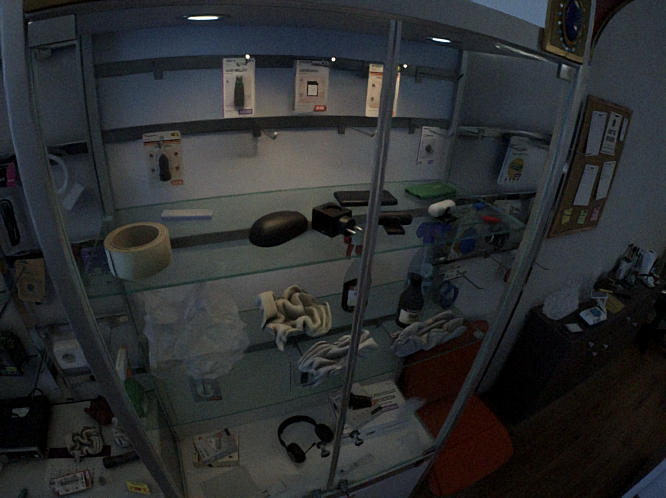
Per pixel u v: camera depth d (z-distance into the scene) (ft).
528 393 6.222
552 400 6.702
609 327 6.008
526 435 6.389
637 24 3.708
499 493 5.317
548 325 5.698
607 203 5.540
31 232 2.341
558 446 6.064
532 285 5.670
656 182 6.262
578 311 6.015
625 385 7.331
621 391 7.173
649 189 6.219
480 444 4.686
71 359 2.920
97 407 3.005
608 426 6.316
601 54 3.719
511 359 6.628
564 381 6.333
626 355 8.305
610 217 5.852
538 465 5.737
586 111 4.061
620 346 7.569
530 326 6.114
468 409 5.264
